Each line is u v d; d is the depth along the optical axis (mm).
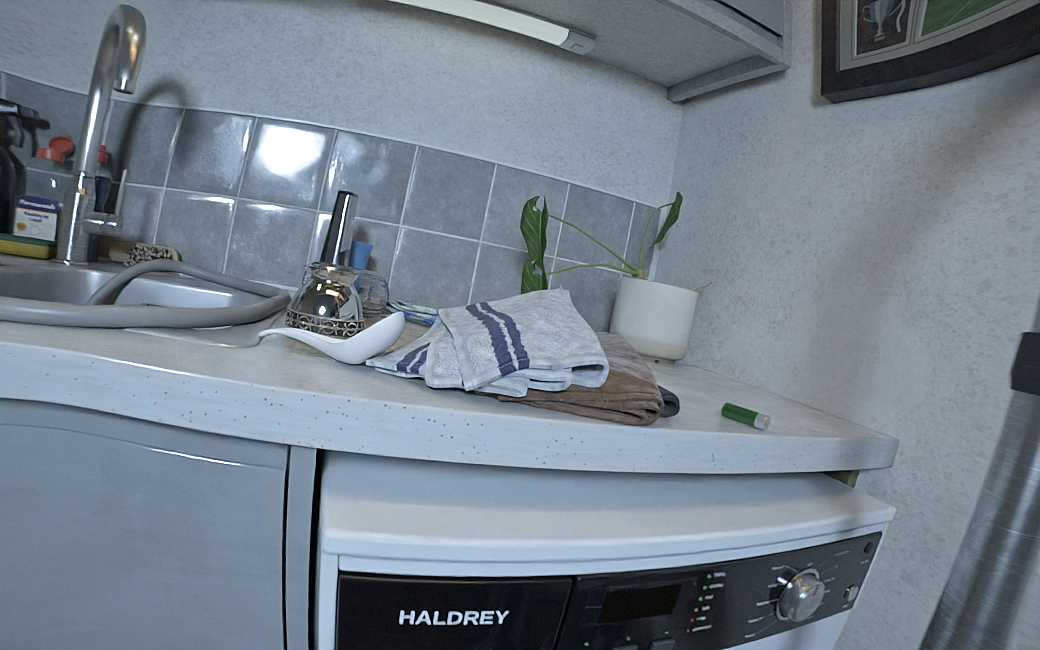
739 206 921
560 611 357
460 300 1014
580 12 835
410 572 317
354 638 308
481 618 336
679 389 641
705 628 414
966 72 487
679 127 1125
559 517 385
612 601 369
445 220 982
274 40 822
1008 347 436
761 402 660
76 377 265
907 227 579
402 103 927
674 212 961
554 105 1024
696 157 1059
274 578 349
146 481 307
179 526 319
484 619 337
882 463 546
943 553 463
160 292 661
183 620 326
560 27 894
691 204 1060
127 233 779
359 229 932
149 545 312
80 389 267
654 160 1115
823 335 710
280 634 355
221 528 331
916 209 565
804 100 773
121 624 309
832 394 678
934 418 512
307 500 351
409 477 404
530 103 1007
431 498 375
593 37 918
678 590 391
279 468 343
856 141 667
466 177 982
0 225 659
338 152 897
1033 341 229
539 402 408
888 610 507
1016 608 229
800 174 781
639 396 408
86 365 267
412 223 962
